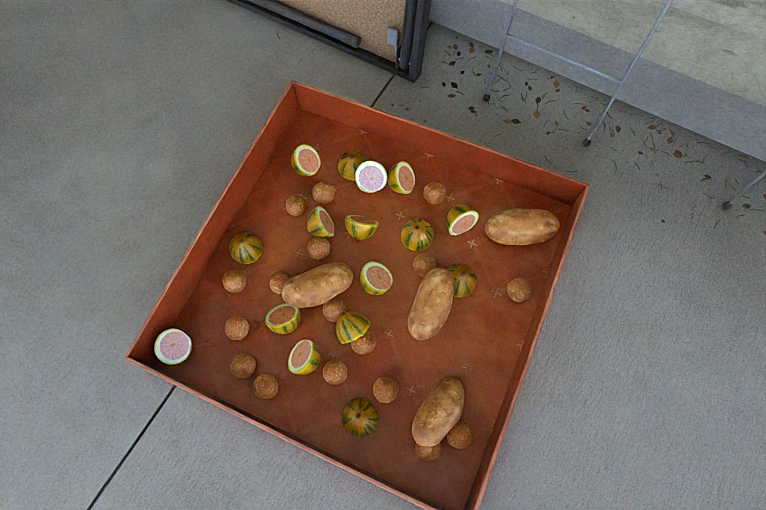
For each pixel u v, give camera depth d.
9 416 0.869
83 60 1.143
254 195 0.994
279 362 0.878
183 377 0.874
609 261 0.924
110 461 0.836
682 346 0.865
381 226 0.960
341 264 0.891
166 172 1.029
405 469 0.809
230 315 0.910
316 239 0.913
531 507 0.788
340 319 0.849
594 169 0.991
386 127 0.990
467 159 0.971
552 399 0.843
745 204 0.952
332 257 0.942
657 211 0.955
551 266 0.912
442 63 1.097
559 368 0.861
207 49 1.139
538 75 1.076
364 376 0.863
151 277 0.949
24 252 0.979
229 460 0.830
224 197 0.911
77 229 0.992
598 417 0.830
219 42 1.144
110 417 0.862
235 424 0.850
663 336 0.872
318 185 0.952
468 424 0.829
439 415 0.757
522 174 0.937
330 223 0.948
